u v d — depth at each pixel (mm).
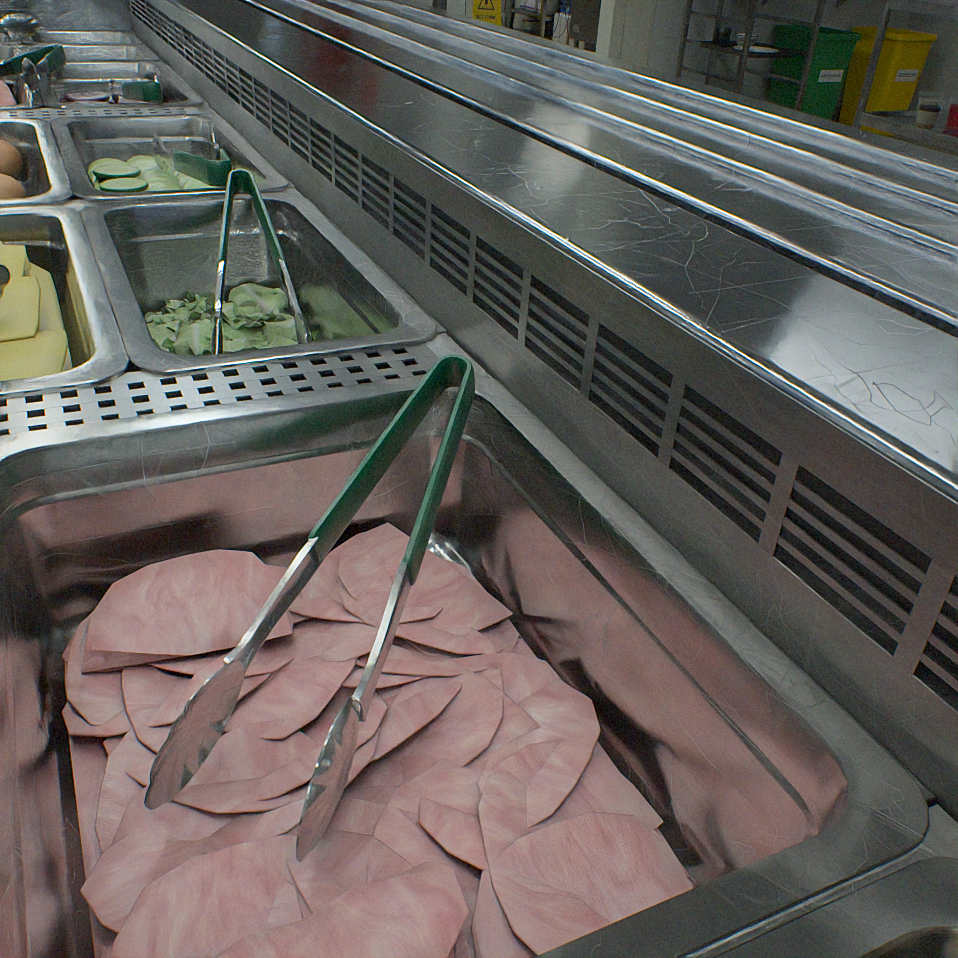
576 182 508
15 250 650
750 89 5207
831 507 294
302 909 312
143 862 323
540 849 334
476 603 452
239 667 364
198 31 1077
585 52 999
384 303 588
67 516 428
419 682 406
